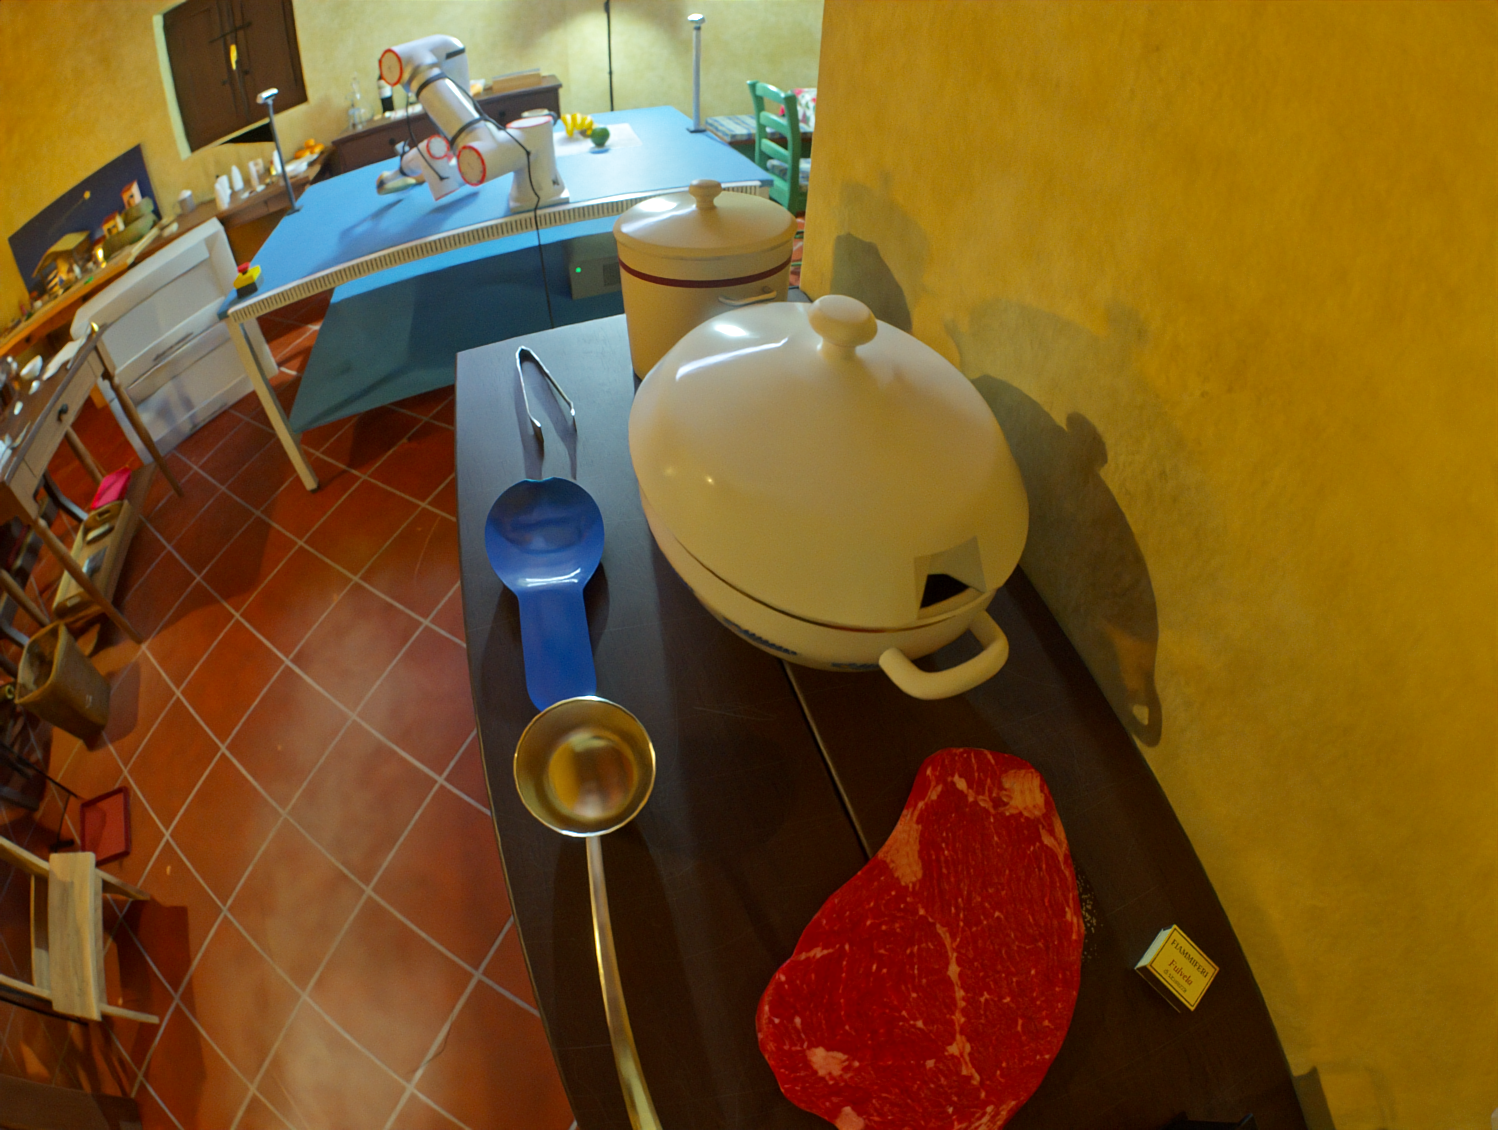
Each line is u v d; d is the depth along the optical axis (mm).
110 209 1711
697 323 550
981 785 379
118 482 1464
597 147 1779
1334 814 246
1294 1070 243
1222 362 277
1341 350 202
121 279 1481
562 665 433
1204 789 354
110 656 1330
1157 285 303
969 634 470
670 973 321
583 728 393
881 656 336
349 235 1400
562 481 528
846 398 330
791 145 2018
